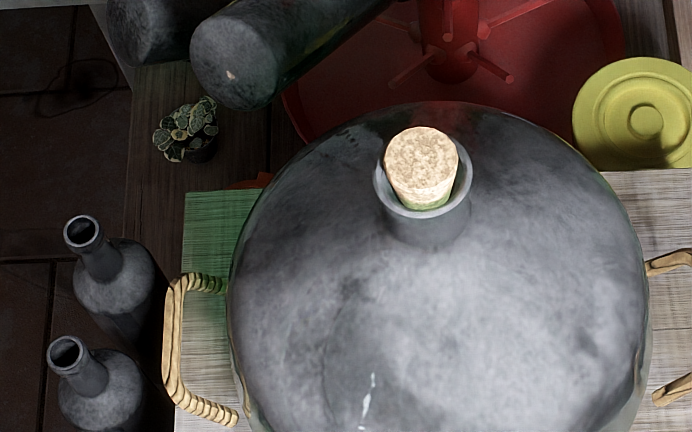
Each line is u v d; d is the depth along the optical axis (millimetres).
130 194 1360
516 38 1420
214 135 1333
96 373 1006
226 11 898
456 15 1276
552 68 1405
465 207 656
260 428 771
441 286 672
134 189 1362
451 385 687
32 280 2236
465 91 1391
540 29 1426
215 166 1372
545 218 714
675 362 961
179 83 1415
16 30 2454
